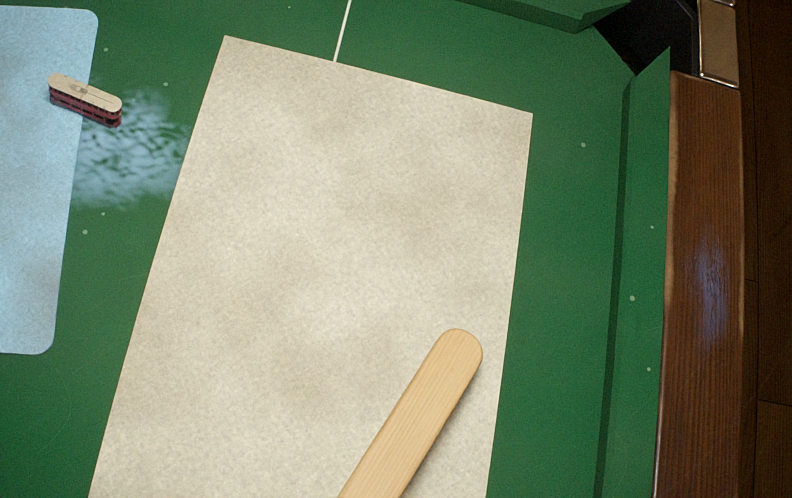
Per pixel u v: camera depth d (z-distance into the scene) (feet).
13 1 2.949
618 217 3.040
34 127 2.766
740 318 2.870
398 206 2.909
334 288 2.754
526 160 3.078
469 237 2.916
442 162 3.008
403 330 2.744
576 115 3.220
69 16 2.953
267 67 3.020
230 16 3.094
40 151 2.738
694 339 2.803
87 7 2.997
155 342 2.574
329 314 2.717
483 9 3.331
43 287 2.570
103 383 2.511
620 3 3.316
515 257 2.921
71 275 2.617
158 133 2.860
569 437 2.729
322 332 2.690
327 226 2.831
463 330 2.621
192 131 2.887
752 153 6.630
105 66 2.919
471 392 2.708
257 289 2.703
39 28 2.912
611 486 2.557
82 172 2.754
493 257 2.905
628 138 3.095
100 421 2.467
